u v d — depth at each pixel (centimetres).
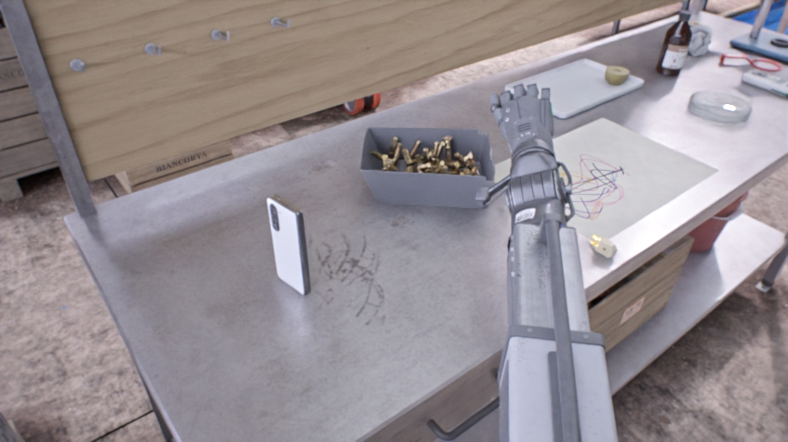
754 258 200.2
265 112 117.3
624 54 172.5
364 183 113.4
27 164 260.4
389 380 75.4
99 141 99.3
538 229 69.9
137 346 79.4
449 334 82.0
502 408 56.9
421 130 116.5
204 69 104.7
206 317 84.1
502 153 123.5
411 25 129.6
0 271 224.4
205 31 101.4
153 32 96.0
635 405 178.1
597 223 103.6
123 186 272.7
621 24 480.2
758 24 177.7
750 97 148.9
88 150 98.9
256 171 116.6
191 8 97.9
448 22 136.0
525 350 55.7
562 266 60.4
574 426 46.6
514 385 52.9
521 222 70.8
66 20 87.1
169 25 97.1
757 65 167.4
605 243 95.2
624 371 160.1
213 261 94.1
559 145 126.6
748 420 173.8
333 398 73.1
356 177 115.1
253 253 95.9
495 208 107.0
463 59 145.4
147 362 77.2
